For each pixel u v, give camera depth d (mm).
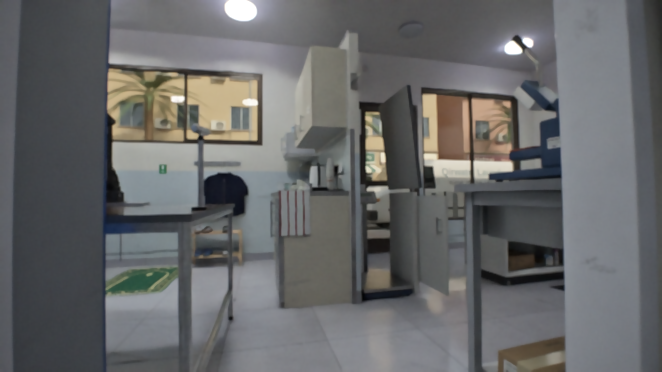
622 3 498
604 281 531
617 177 511
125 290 2687
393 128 2842
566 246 601
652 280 485
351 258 2353
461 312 2137
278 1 3221
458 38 4022
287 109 4133
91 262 726
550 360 900
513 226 970
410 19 3579
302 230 2297
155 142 3756
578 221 577
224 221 3897
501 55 4518
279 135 4096
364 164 4363
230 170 3935
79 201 679
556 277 2885
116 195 1864
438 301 2368
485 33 3892
